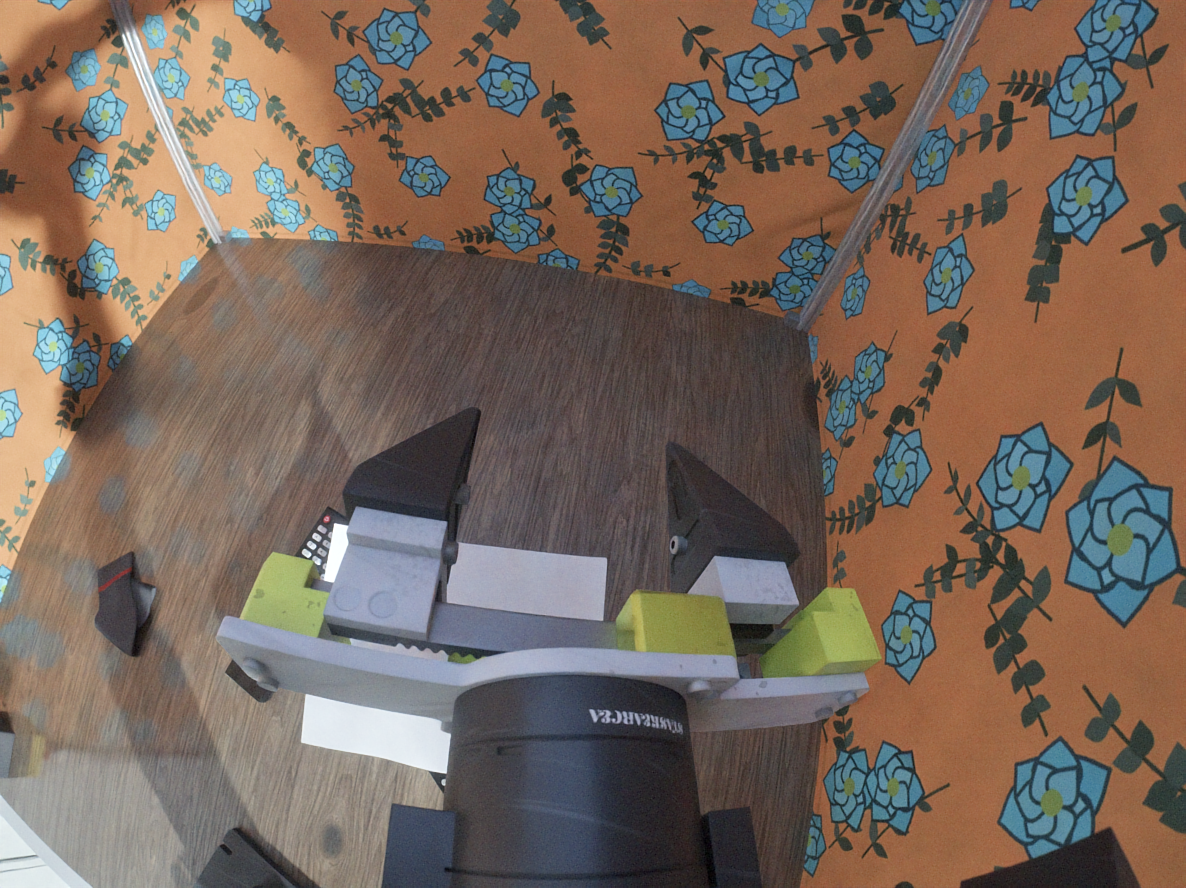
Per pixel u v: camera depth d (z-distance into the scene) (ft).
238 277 1.969
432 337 1.849
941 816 0.655
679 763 0.249
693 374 1.878
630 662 0.273
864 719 1.059
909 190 1.258
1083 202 0.556
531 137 1.560
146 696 1.031
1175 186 0.325
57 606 1.077
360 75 1.342
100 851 0.697
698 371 1.889
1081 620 0.513
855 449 1.495
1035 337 0.728
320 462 1.531
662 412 1.770
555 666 0.263
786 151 1.415
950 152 1.012
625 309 2.023
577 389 1.784
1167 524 0.379
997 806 0.534
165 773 0.926
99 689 0.989
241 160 1.679
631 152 1.559
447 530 0.355
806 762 1.193
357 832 0.982
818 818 1.069
